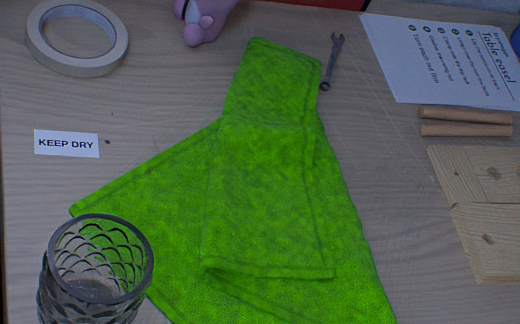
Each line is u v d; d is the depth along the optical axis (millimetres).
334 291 782
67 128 816
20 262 712
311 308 764
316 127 906
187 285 743
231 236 774
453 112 993
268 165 848
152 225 771
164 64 912
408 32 1082
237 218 792
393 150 940
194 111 882
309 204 835
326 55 1006
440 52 1076
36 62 856
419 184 919
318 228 819
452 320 817
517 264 865
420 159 945
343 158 908
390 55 1040
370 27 1063
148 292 727
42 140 797
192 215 793
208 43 955
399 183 911
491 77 1077
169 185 806
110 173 799
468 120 1004
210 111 890
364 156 920
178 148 839
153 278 737
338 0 1057
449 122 1000
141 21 943
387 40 1057
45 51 849
